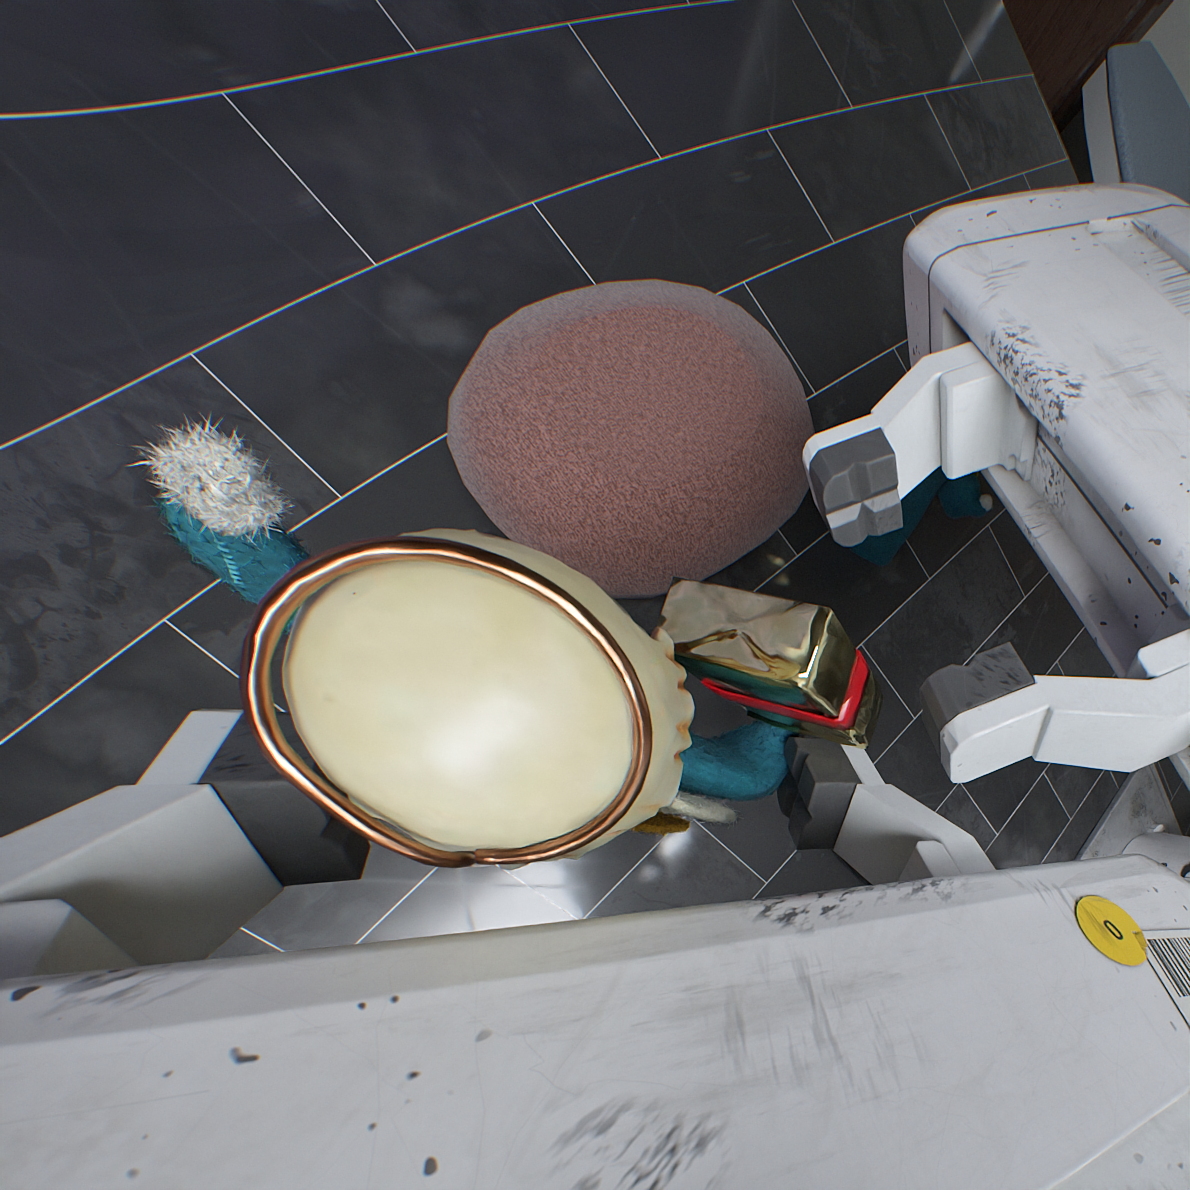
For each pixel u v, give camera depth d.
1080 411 0.084
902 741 0.451
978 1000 0.053
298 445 0.214
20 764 0.174
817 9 0.311
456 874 0.279
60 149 0.157
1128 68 0.508
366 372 0.223
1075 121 0.744
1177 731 0.081
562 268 0.262
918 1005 0.050
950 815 0.496
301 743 0.053
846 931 0.053
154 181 0.169
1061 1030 0.055
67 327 0.164
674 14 0.264
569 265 0.264
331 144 0.197
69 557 0.175
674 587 0.066
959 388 0.099
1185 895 0.087
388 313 0.223
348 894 0.251
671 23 0.264
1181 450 0.079
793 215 0.330
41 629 0.173
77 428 0.170
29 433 0.163
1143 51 0.520
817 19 0.313
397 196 0.215
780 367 0.267
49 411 0.165
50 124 0.155
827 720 0.076
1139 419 0.082
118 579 0.185
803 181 0.330
